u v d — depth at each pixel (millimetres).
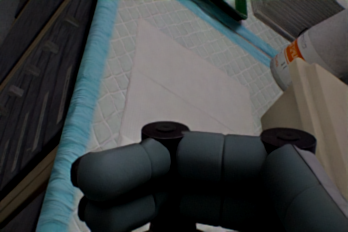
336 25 767
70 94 595
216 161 130
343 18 763
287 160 118
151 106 574
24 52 1131
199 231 147
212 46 755
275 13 931
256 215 139
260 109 747
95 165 120
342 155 565
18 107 792
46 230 402
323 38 775
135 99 561
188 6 774
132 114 543
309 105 618
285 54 825
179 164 132
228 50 783
